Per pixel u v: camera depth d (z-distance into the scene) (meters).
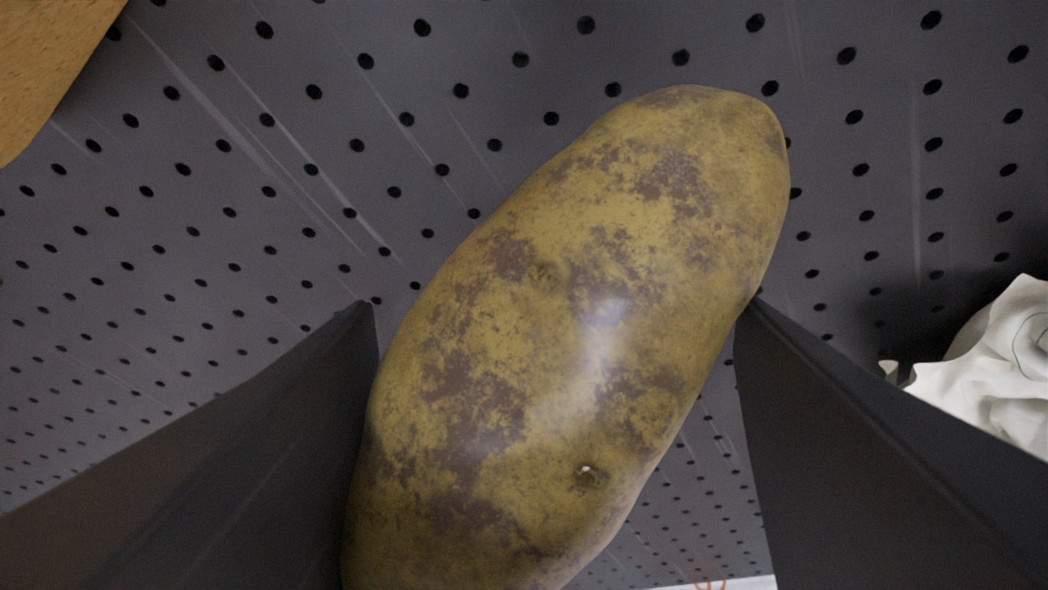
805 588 0.071
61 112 0.220
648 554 0.507
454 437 0.072
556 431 0.070
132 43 0.199
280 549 0.065
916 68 0.191
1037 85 0.193
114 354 0.332
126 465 0.054
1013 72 0.190
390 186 0.237
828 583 0.066
